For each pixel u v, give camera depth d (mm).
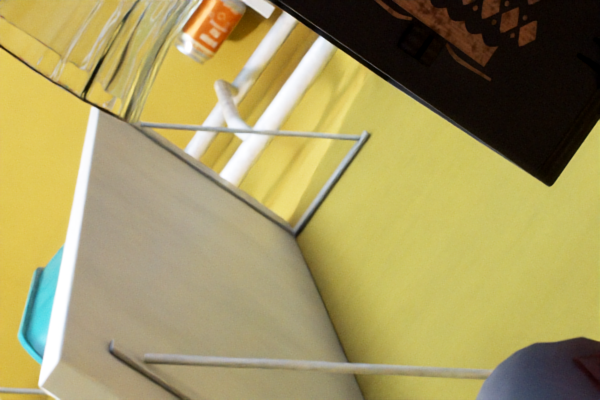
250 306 1416
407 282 1472
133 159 1723
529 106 249
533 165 253
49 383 935
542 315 1149
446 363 1258
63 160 2875
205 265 1453
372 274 1587
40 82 2849
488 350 1198
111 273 1199
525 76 247
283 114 2193
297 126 2414
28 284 2907
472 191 1469
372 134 1954
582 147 1287
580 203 1217
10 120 2856
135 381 987
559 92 250
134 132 1902
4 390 1978
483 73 244
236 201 1925
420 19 237
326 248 1810
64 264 1201
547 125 251
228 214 1798
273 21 2865
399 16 235
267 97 2830
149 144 1892
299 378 1283
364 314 1528
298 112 2478
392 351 1390
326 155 2110
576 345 114
